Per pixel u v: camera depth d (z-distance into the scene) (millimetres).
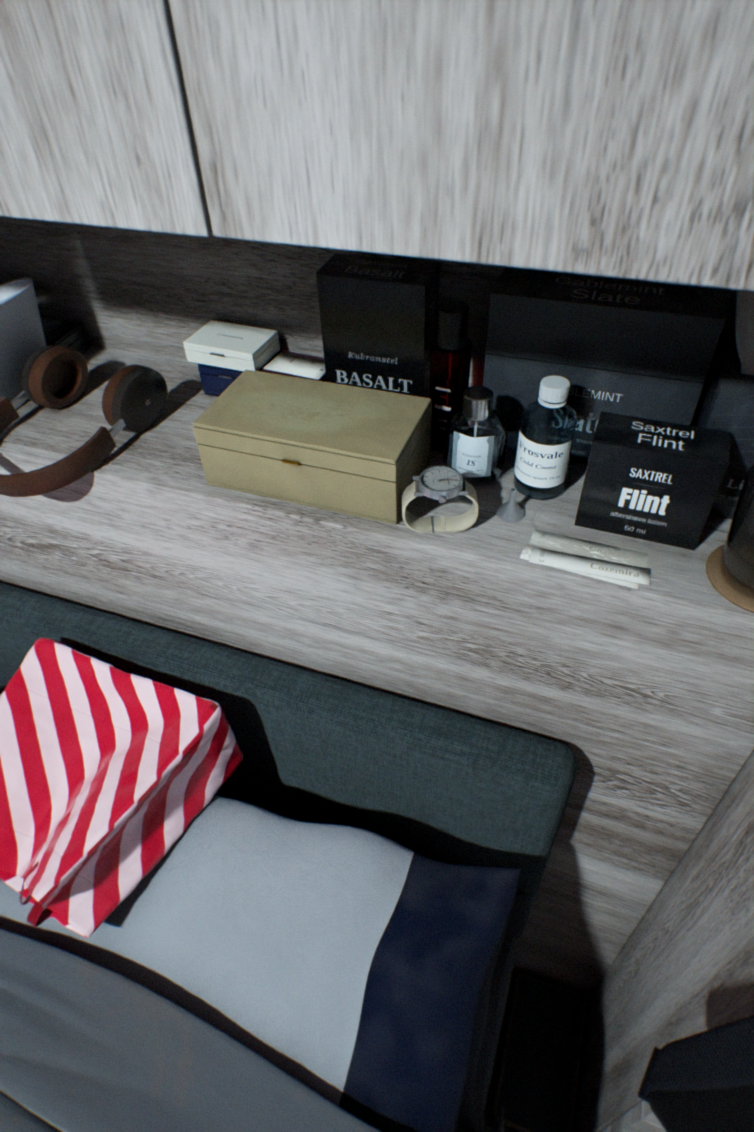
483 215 309
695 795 728
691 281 298
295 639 796
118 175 359
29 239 843
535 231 306
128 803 673
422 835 877
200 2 292
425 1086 639
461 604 656
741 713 623
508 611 640
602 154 278
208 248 765
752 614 548
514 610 637
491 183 299
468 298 699
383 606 700
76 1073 632
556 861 938
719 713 633
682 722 658
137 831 719
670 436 565
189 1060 638
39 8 317
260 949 686
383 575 668
